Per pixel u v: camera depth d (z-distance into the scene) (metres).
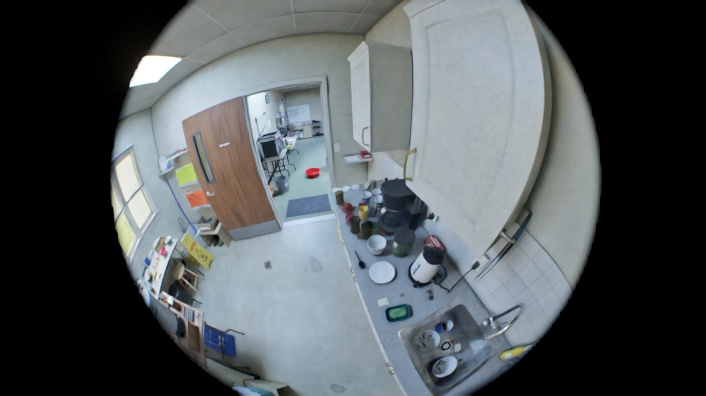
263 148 2.880
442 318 0.534
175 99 0.747
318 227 2.267
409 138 1.058
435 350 0.349
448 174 0.396
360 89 0.964
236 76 1.083
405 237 0.807
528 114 0.128
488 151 0.251
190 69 0.637
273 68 1.210
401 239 0.797
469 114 0.278
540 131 0.111
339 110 1.686
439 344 0.379
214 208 1.502
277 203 2.808
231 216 1.680
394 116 0.944
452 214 0.394
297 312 1.090
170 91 0.623
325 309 1.161
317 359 0.623
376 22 0.947
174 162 1.108
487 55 0.159
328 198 2.944
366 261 0.837
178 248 1.068
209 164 1.275
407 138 1.052
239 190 1.611
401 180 1.003
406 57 0.752
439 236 0.872
